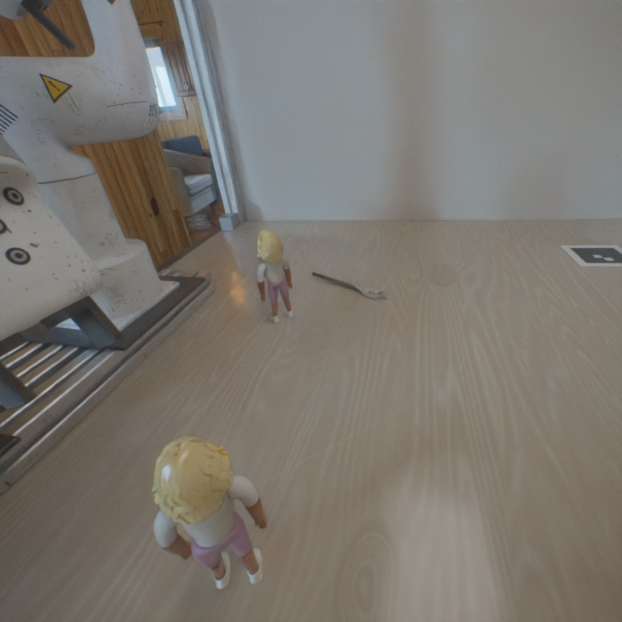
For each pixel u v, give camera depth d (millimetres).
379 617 202
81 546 251
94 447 324
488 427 306
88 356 384
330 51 684
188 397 371
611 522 236
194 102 5424
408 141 734
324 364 399
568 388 337
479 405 328
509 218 766
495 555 223
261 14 680
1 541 260
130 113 370
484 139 698
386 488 266
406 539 235
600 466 269
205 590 221
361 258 651
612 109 628
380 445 300
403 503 256
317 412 338
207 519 175
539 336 409
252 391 370
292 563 229
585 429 297
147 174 988
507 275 546
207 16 705
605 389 333
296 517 253
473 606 203
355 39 664
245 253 725
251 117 787
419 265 604
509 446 288
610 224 693
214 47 731
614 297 467
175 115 5583
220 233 859
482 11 601
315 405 346
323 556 230
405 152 747
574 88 625
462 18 612
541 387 341
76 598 225
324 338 442
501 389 343
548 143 676
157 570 233
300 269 632
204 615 210
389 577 218
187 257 734
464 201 771
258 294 561
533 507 246
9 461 300
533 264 571
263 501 266
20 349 415
